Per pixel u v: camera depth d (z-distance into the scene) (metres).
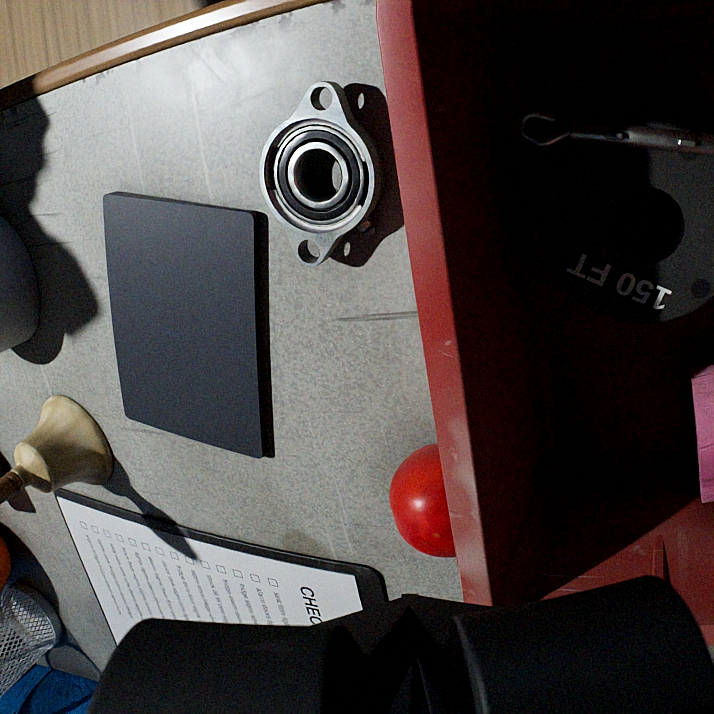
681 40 0.265
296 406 0.363
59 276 0.406
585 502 0.290
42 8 0.601
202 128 0.346
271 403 0.369
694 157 0.230
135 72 0.354
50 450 0.392
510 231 0.274
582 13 0.271
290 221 0.320
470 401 0.208
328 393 0.355
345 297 0.340
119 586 0.465
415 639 0.086
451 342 0.201
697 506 0.267
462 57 0.228
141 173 0.365
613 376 0.302
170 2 0.550
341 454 0.361
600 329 0.300
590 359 0.304
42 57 0.611
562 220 0.249
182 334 0.366
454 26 0.222
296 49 0.321
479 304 0.225
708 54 0.263
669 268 0.240
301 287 0.346
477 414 0.215
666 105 0.272
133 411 0.391
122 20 0.570
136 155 0.364
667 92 0.271
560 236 0.251
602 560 0.246
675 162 0.233
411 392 0.339
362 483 0.362
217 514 0.405
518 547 0.256
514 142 0.291
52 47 0.604
